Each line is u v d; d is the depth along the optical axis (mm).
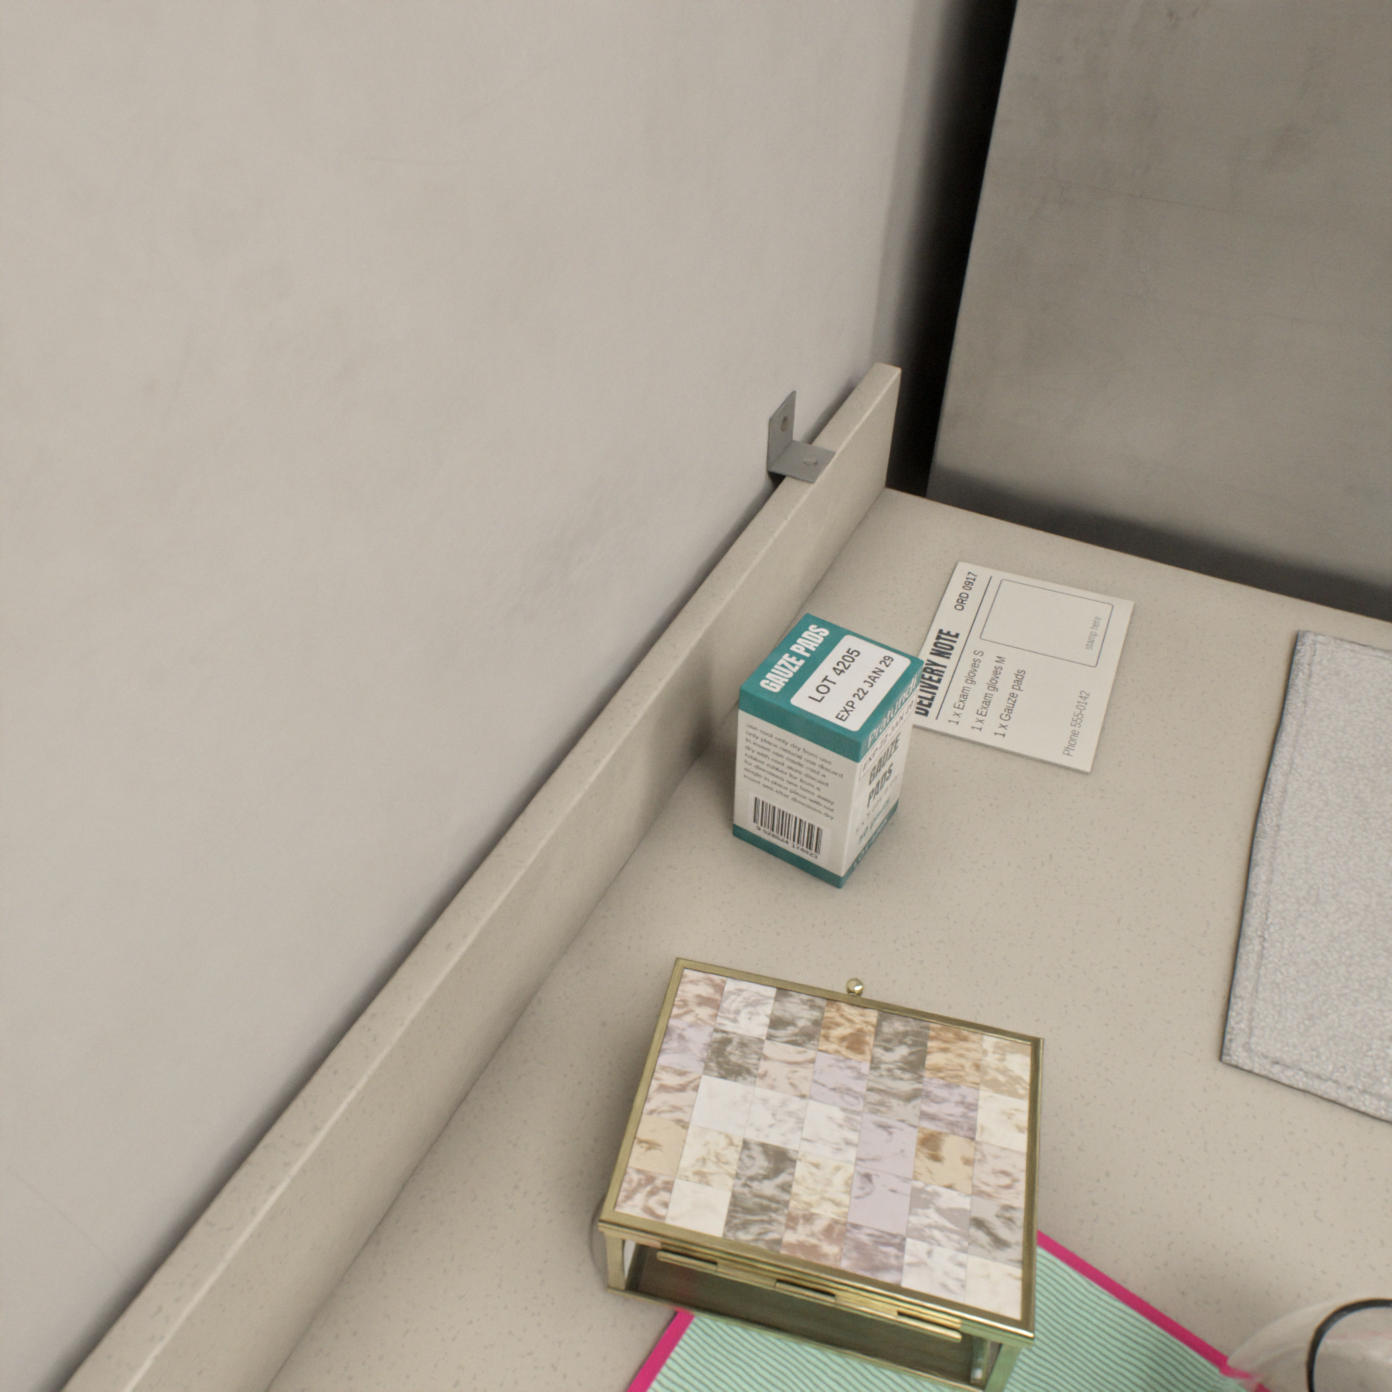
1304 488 769
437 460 431
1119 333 758
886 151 740
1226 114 668
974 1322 435
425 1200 529
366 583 417
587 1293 505
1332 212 675
